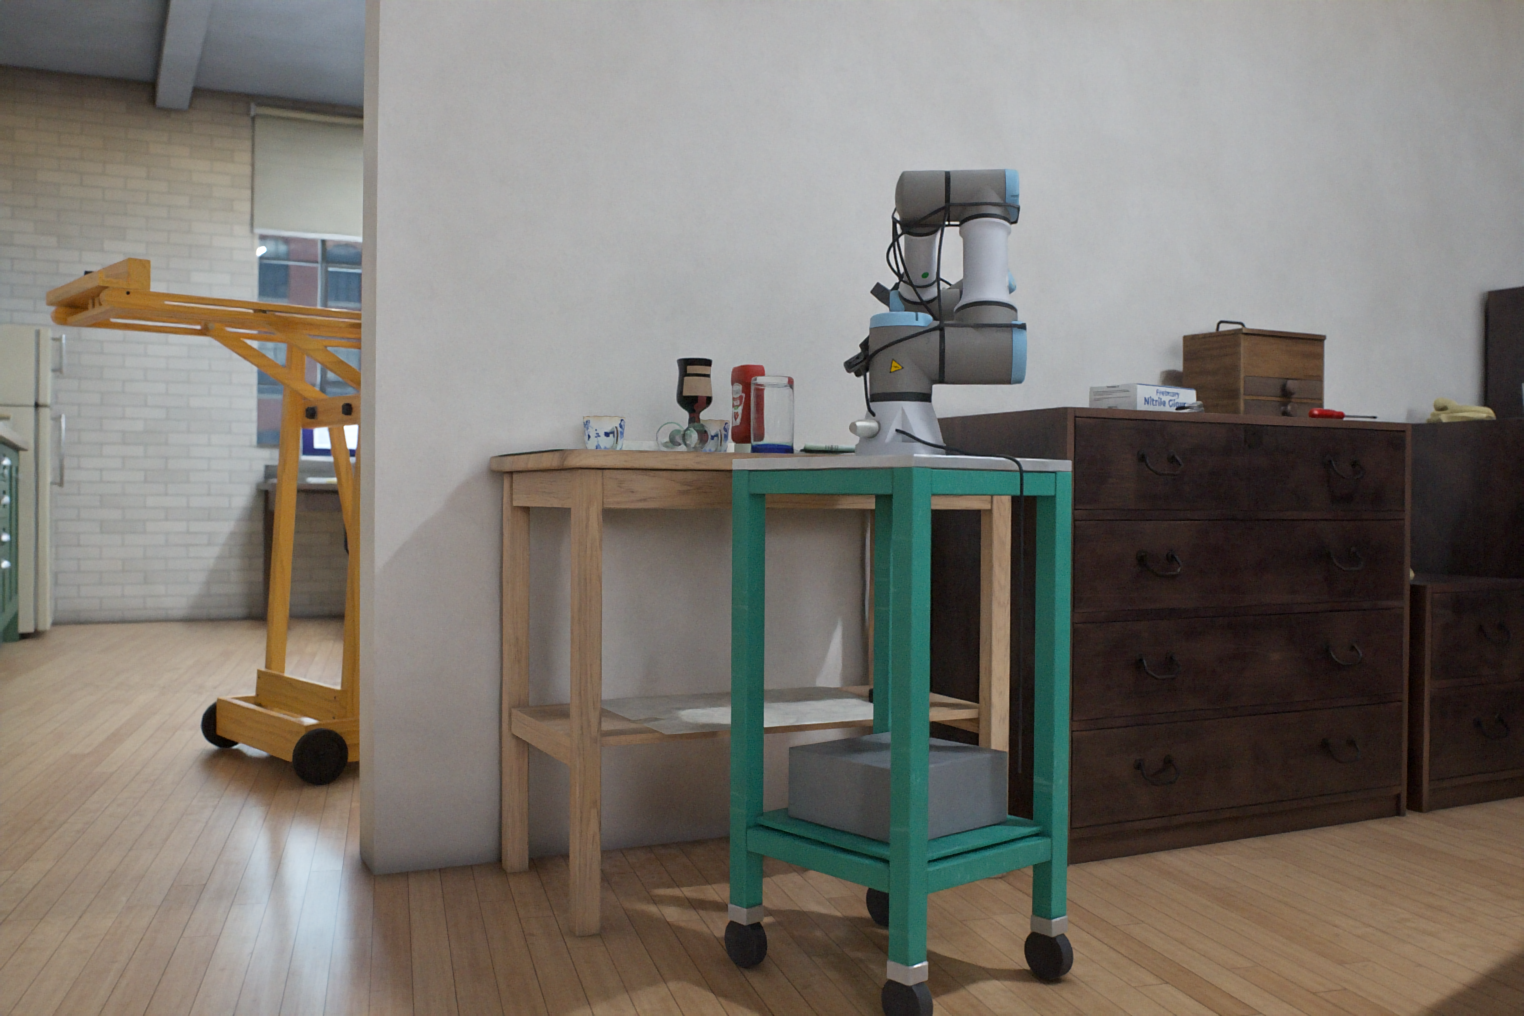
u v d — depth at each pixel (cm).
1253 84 331.4
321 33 634.6
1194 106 323.0
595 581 208.1
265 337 354.8
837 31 280.0
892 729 171.3
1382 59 351.7
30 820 276.4
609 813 259.7
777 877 241.5
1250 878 241.6
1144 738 256.9
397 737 242.0
